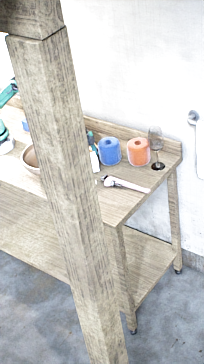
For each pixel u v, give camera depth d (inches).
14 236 132.84
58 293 126.58
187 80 94.95
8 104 130.89
